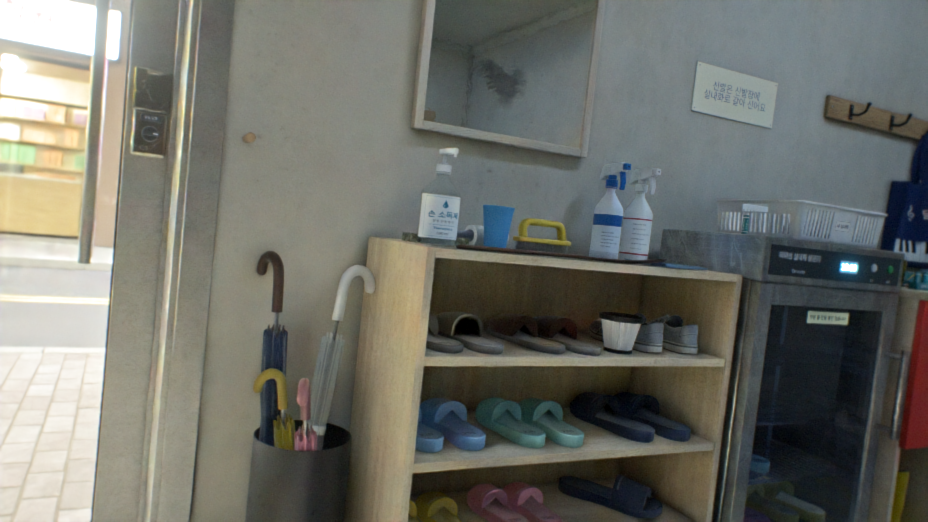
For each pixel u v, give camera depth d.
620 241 1.818
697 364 1.596
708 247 1.753
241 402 1.466
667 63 1.902
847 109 2.237
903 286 2.249
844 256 1.732
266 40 1.416
